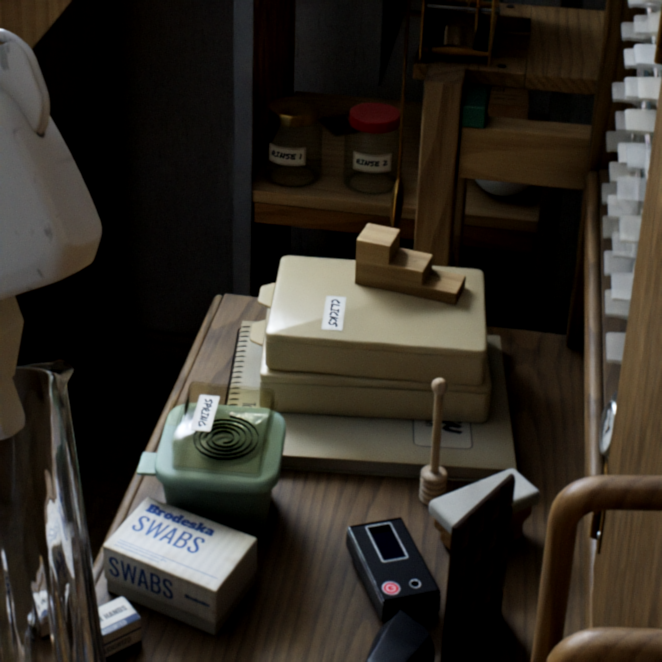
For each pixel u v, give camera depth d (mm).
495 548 942
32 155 458
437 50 1300
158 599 972
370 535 1016
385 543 1013
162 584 964
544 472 1120
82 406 2163
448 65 1279
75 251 460
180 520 1004
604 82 1170
